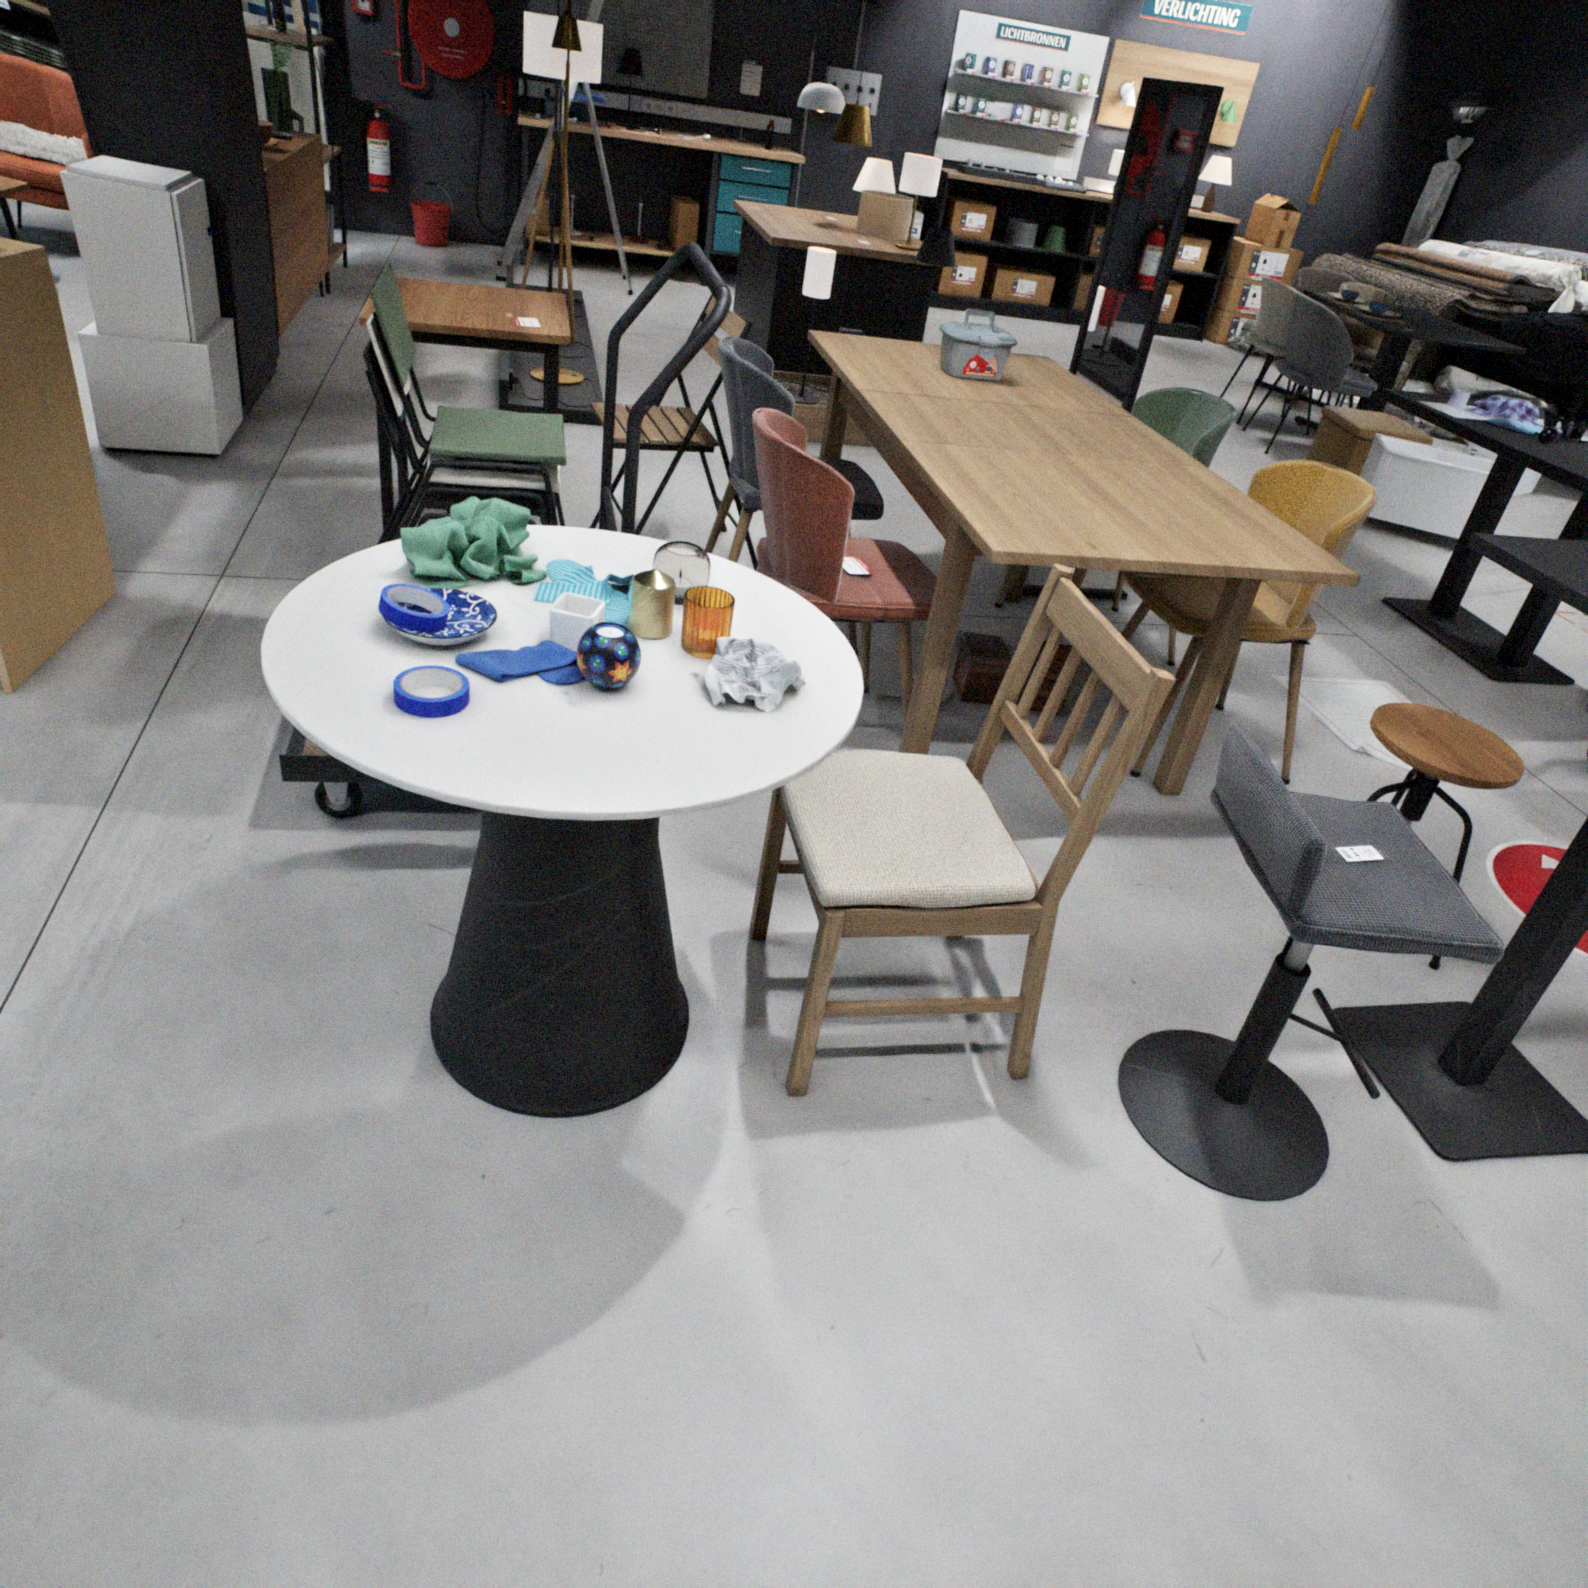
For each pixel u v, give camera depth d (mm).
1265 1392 1692
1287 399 7783
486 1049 1917
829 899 1812
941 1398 1617
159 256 3782
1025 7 8221
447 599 1721
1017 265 9192
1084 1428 1608
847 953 2386
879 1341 1677
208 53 3955
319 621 1646
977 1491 1515
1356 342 7391
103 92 3885
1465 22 8924
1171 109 3612
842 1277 1757
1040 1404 1630
